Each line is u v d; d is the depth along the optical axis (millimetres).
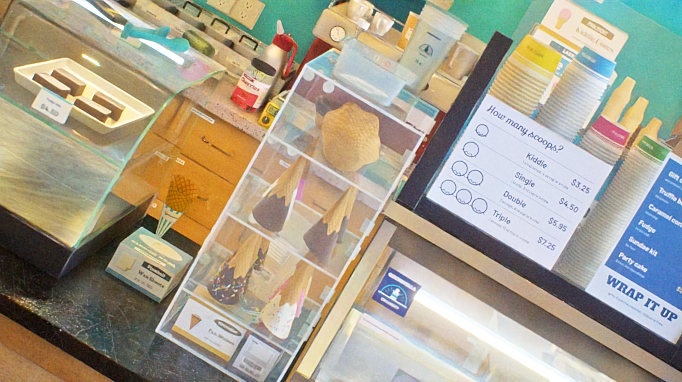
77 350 2662
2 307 2667
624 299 2956
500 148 2952
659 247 2942
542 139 2945
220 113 4516
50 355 2703
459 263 2964
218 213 4595
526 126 2946
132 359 2705
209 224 4605
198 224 4609
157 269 3017
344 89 2751
